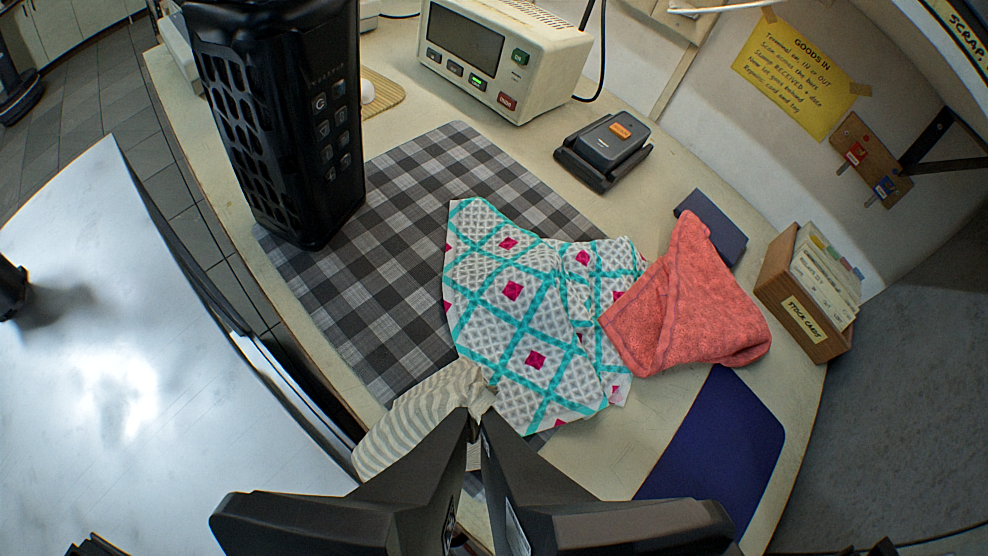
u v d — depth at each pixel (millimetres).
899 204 295
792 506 272
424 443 87
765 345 319
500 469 77
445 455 81
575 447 275
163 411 222
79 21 1564
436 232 357
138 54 1773
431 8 427
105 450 189
